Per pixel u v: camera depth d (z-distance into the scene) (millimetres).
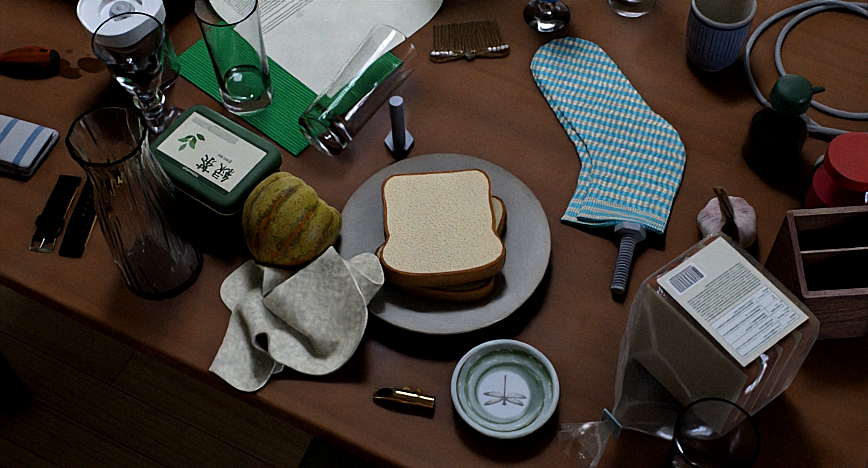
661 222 1087
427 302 1041
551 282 1061
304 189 1015
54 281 1075
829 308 971
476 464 960
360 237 1076
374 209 1094
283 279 1029
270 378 1011
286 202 1005
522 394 986
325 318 1018
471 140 1160
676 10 1258
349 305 1020
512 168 1138
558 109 1175
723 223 1050
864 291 954
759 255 1072
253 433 1738
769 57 1214
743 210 1056
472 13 1263
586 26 1247
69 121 1187
